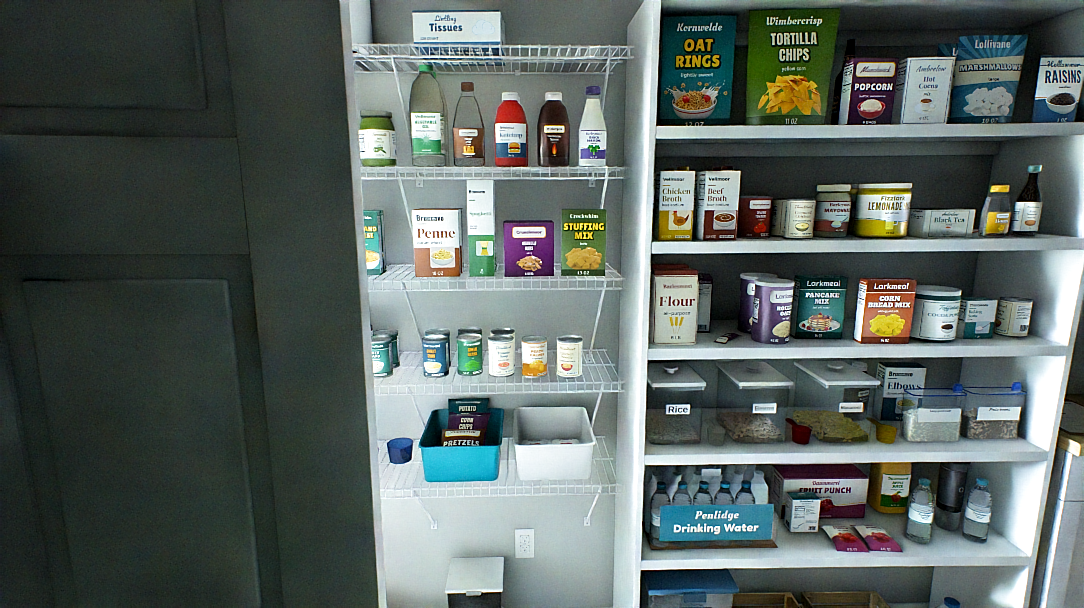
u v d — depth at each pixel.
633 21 1.735
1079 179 1.662
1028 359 1.825
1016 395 1.869
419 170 1.730
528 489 2.145
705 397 2.098
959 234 1.676
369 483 0.699
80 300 0.646
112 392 0.668
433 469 1.757
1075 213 1.673
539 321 2.021
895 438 1.844
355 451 0.690
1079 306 1.677
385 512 2.143
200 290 0.649
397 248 1.955
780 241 1.611
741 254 1.999
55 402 0.668
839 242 1.617
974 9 1.648
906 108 1.591
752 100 1.606
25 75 0.600
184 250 0.638
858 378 1.793
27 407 0.673
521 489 2.144
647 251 1.603
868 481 2.185
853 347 1.679
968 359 2.061
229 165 0.622
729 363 1.946
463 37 1.526
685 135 1.546
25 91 0.603
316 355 0.666
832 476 2.000
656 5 1.480
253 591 0.724
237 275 0.652
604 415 2.098
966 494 2.080
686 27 1.594
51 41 0.595
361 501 0.703
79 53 0.598
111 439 0.679
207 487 0.695
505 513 2.161
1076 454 1.743
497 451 1.754
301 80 0.608
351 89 0.629
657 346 1.685
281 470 0.692
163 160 0.619
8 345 0.659
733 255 1.999
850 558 1.813
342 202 0.633
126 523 0.700
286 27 0.597
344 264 0.646
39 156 0.614
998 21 1.773
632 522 1.818
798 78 1.571
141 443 0.681
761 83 1.589
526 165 1.681
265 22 0.596
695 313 1.686
